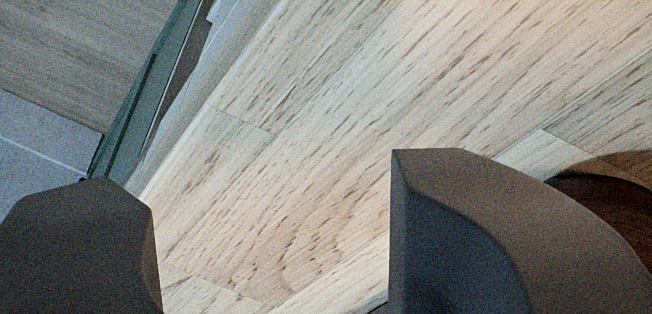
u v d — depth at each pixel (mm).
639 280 116
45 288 119
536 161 376
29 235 138
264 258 524
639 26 294
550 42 313
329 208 454
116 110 2431
